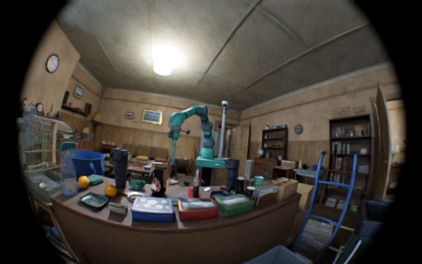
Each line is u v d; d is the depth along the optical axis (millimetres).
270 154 2909
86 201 244
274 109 3273
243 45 1495
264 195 532
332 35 625
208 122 1165
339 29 457
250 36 1277
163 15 948
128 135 3373
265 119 3620
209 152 1216
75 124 1779
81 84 1705
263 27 1054
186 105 4235
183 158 3941
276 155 2972
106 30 879
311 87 2037
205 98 4022
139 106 3577
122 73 2304
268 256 385
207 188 775
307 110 2195
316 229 467
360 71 749
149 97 3725
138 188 550
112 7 531
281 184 662
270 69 1957
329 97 1608
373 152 619
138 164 2160
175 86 3218
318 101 1897
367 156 732
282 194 566
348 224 507
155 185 543
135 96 3523
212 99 4055
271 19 883
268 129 3206
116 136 3192
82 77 1663
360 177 789
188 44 1580
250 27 1111
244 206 476
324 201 1339
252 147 4057
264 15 856
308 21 663
